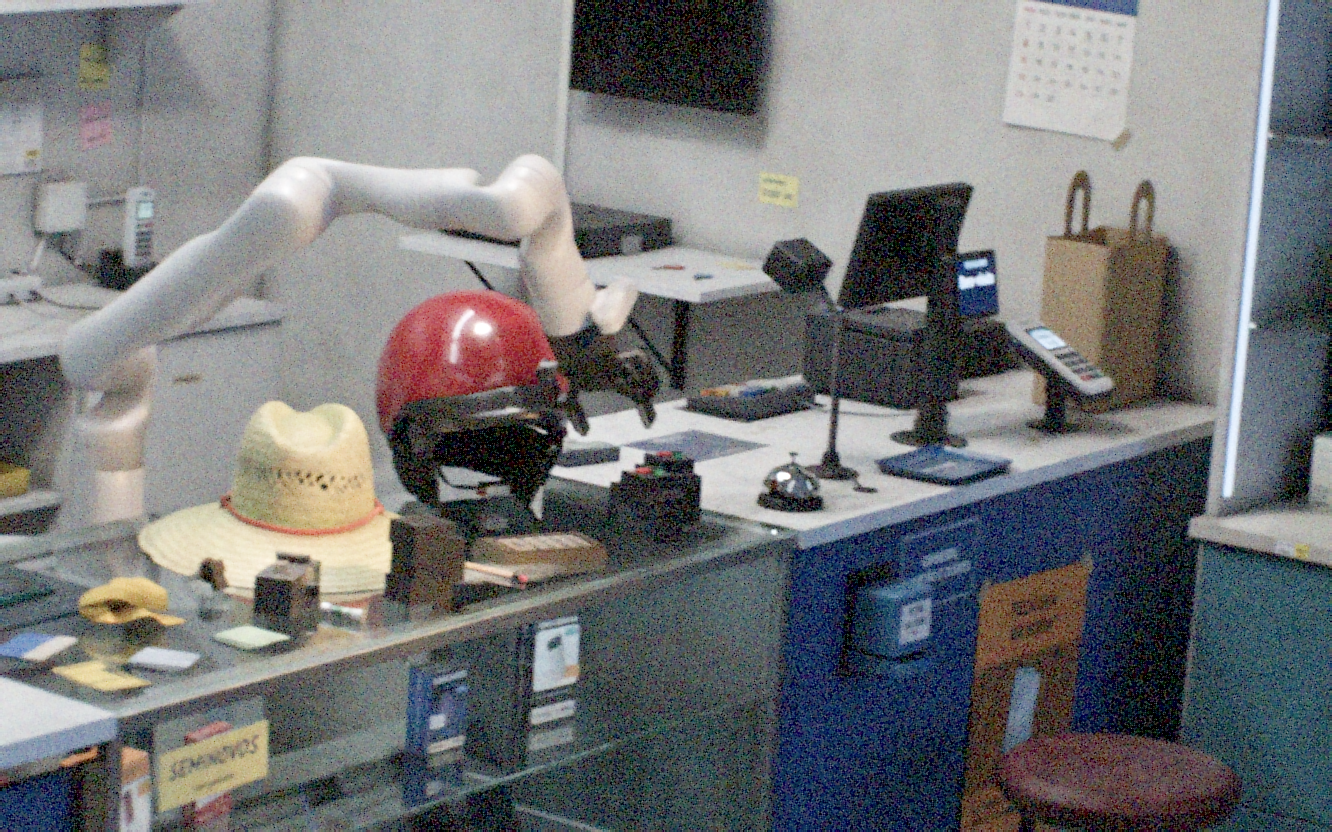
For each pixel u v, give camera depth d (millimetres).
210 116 6281
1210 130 5325
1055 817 4398
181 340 5790
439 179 4103
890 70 5641
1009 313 5570
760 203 5818
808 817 4541
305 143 6373
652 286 5532
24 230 5953
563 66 6002
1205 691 5042
